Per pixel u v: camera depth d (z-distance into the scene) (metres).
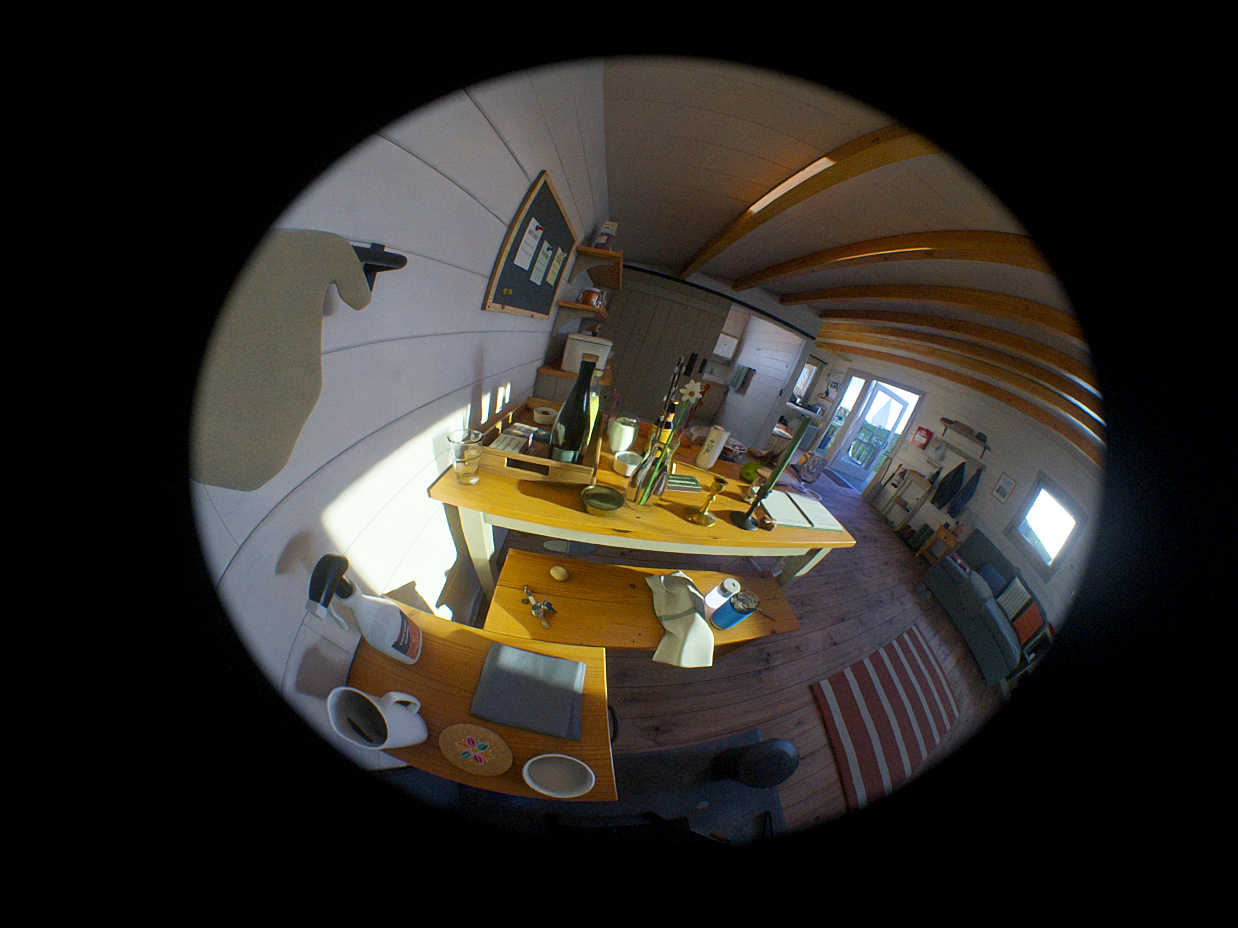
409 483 0.361
